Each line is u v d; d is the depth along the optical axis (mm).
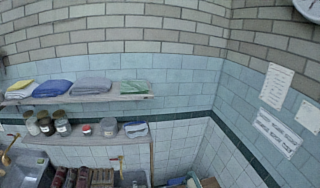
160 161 1276
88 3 549
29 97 526
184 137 1180
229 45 818
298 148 363
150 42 739
